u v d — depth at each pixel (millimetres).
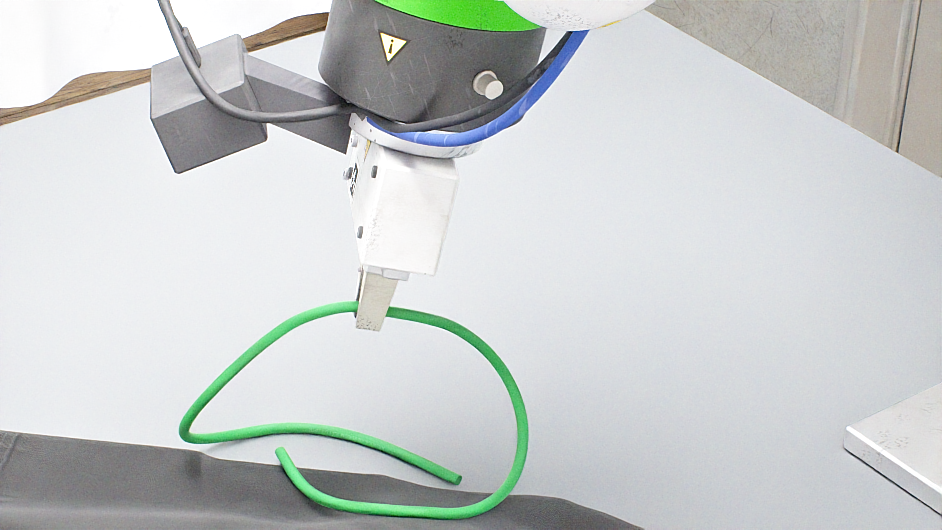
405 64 1090
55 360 1344
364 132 1129
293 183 1519
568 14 952
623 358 1369
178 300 1400
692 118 1614
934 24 2540
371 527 1180
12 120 3219
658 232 1488
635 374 1356
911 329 1407
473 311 1404
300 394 1326
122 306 1392
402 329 1385
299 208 1494
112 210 1482
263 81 1122
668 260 1461
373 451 1285
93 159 1534
